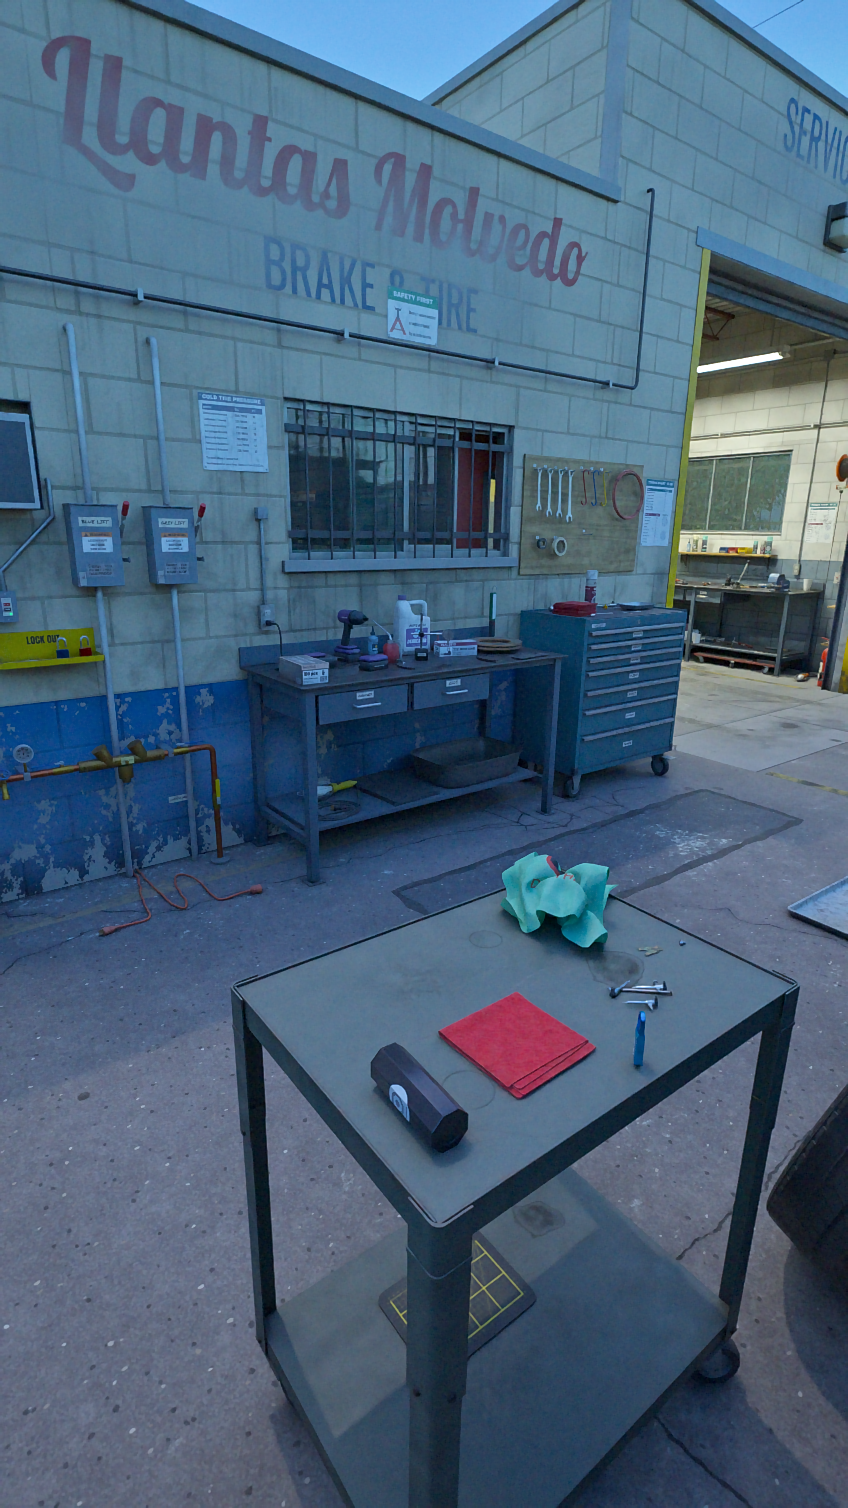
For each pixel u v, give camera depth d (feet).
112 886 10.576
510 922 4.282
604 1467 3.700
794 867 11.464
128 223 9.092
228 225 9.758
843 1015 7.948
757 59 14.875
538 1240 4.773
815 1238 4.380
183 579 10.146
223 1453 4.122
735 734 19.007
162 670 10.630
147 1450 4.130
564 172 12.639
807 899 10.285
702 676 26.639
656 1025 3.404
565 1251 4.702
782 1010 3.668
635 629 13.905
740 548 28.852
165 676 10.680
